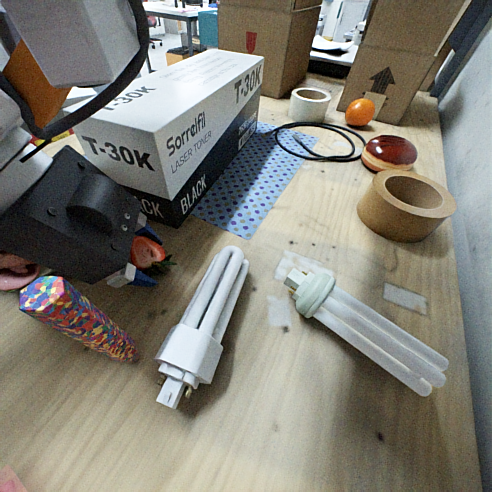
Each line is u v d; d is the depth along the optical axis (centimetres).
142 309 22.2
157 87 26.3
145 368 19.0
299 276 21.7
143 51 12.7
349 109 50.2
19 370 18.4
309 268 26.4
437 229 31.9
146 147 20.8
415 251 29.0
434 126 55.7
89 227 16.6
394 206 27.2
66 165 17.0
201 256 26.7
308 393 18.5
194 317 17.9
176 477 15.0
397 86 49.7
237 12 52.8
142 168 23.0
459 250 31.3
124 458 15.5
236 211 31.9
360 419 17.6
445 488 15.4
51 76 8.2
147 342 20.3
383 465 16.0
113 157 23.4
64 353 19.4
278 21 50.6
